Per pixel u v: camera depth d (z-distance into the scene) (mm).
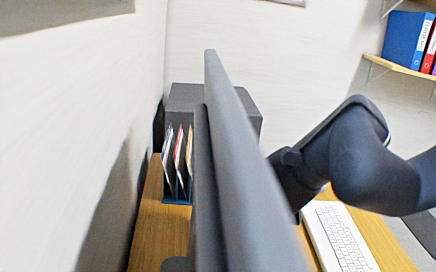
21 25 159
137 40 613
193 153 329
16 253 165
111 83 433
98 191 390
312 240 616
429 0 1105
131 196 662
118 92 486
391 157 249
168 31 1260
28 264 180
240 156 148
